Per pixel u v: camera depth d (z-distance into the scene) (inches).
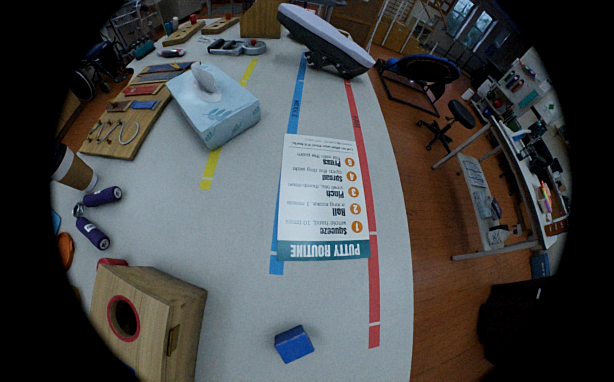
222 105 9.60
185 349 4.24
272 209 9.53
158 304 3.59
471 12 108.88
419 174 52.82
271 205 9.62
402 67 69.97
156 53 15.14
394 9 136.65
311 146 11.85
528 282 25.19
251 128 11.69
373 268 9.03
